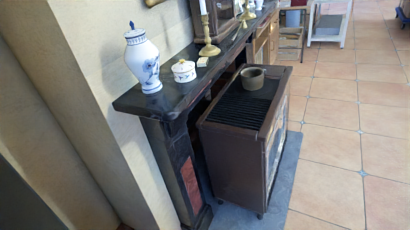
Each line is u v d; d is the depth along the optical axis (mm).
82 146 1032
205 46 1034
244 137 1065
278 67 1531
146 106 727
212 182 1428
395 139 1789
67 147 1070
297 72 2903
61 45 658
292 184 1601
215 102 1307
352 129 1947
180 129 1036
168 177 1095
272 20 2462
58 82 794
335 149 1801
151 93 795
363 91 2359
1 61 810
